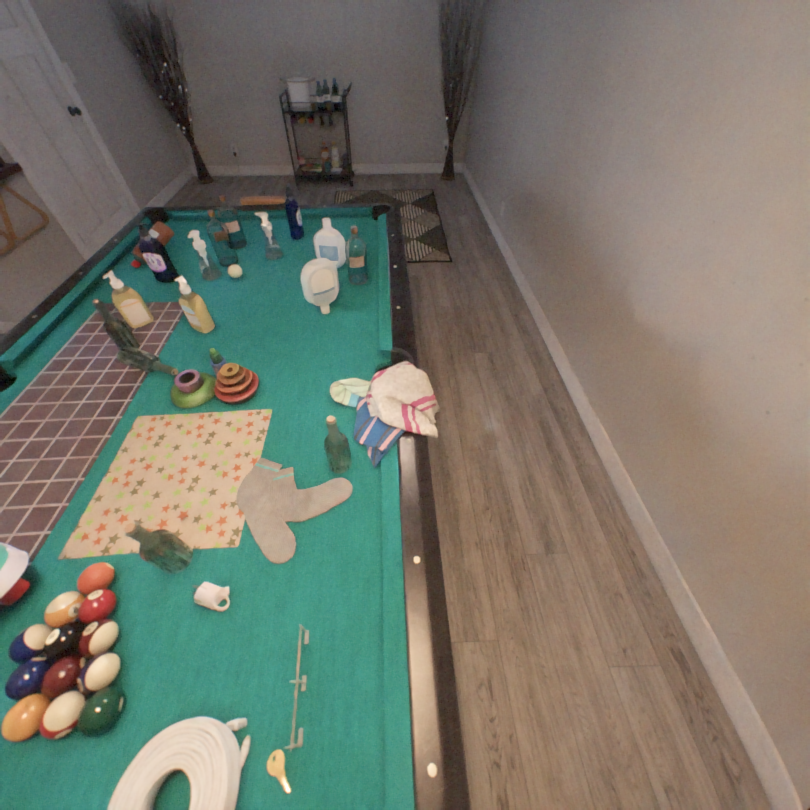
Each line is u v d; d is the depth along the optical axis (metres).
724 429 1.160
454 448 1.853
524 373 2.213
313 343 1.278
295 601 0.741
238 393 1.121
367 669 0.668
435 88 4.005
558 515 1.616
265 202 1.919
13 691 0.617
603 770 1.104
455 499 1.668
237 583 0.764
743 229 1.086
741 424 1.106
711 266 1.188
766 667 1.075
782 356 0.992
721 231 1.153
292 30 3.638
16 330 1.264
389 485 0.871
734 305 1.116
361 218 1.975
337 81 3.928
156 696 0.647
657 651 1.292
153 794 0.552
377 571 0.779
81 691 0.623
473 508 1.639
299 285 1.528
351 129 4.249
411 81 3.953
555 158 2.208
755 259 1.054
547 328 2.360
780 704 1.042
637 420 1.554
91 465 0.952
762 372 1.042
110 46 3.287
